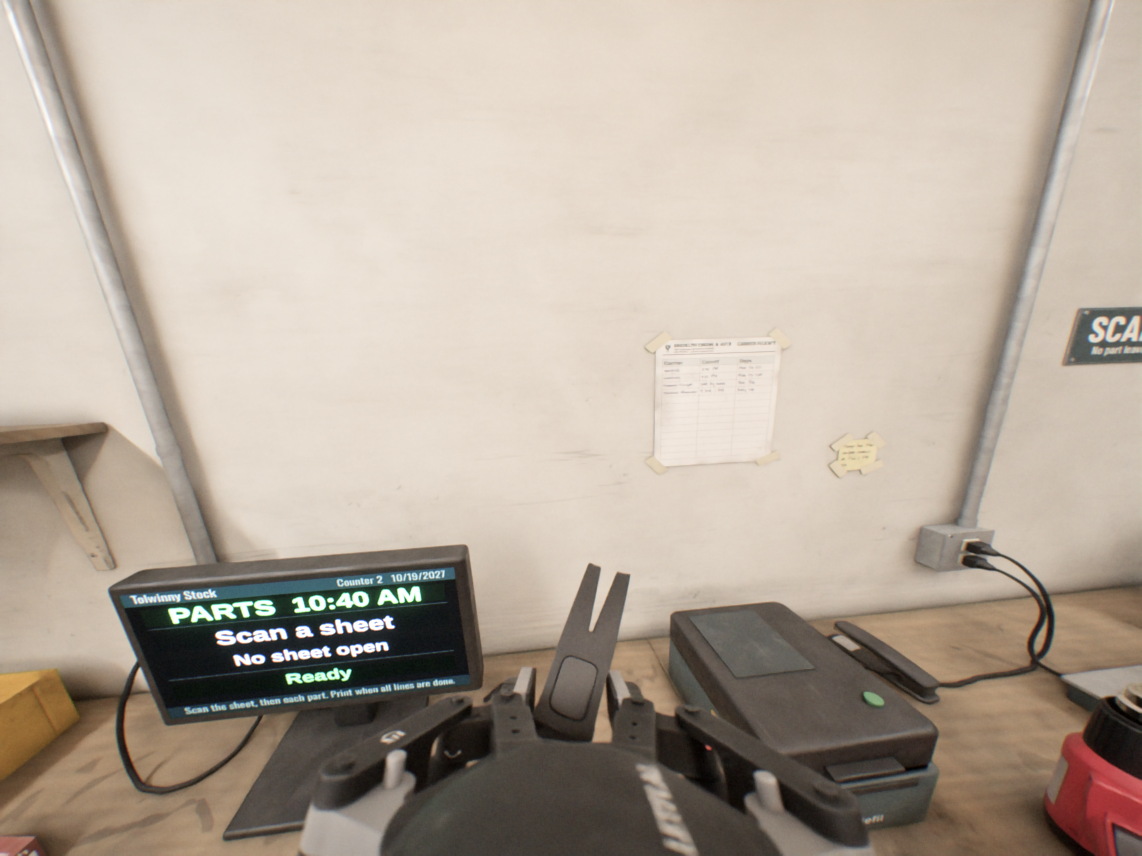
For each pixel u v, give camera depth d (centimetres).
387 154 46.4
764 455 62.7
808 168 52.1
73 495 51.3
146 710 57.2
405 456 56.4
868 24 48.5
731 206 52.3
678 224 52.2
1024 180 55.8
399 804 8.7
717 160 50.6
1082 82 50.8
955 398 64.1
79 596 56.5
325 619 42.7
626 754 6.5
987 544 64.9
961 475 68.4
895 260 56.8
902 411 63.7
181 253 46.8
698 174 50.8
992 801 41.1
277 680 44.0
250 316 49.4
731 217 52.7
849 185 53.3
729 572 68.4
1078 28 51.3
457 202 48.6
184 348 49.5
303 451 54.6
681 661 54.3
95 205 43.2
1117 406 68.2
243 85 43.3
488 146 47.4
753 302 56.1
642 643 67.6
